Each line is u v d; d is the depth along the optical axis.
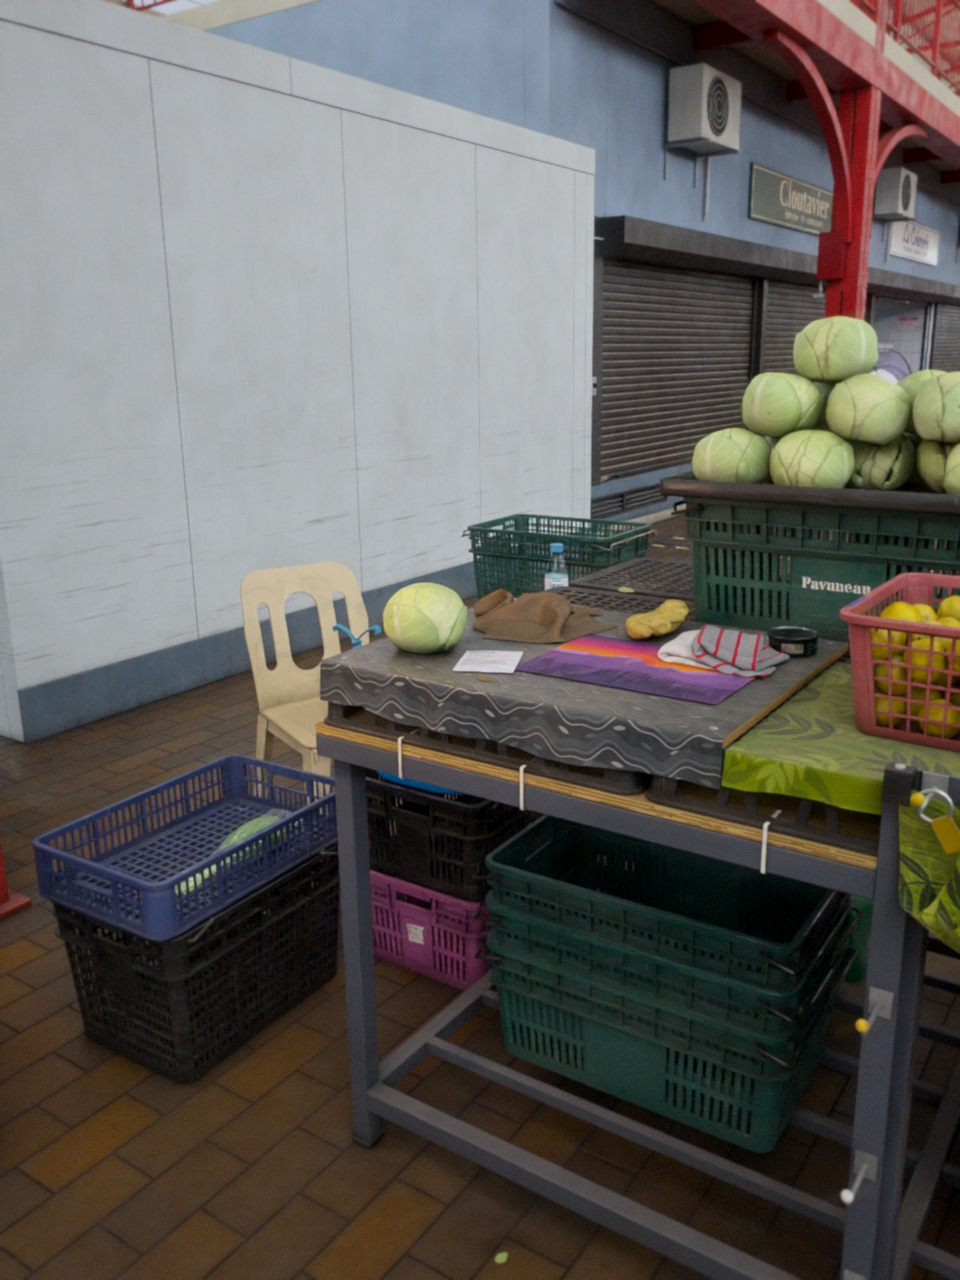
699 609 2.050
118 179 4.233
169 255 4.481
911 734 1.407
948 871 1.254
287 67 4.870
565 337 7.208
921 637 1.420
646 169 8.581
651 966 1.854
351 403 5.536
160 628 4.707
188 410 4.672
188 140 4.482
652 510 9.528
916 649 1.366
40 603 4.201
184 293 4.571
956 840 1.208
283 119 4.897
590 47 7.644
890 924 1.312
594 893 1.877
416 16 7.730
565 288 7.123
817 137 11.718
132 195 4.296
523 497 7.041
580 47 7.536
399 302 5.742
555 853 2.230
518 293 6.671
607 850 2.298
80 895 2.188
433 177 5.837
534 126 7.403
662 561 2.681
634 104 8.279
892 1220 1.440
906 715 1.404
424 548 6.222
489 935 2.059
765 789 1.376
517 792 1.601
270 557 5.204
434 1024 2.209
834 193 10.153
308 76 4.982
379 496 5.822
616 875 2.295
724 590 2.010
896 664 1.388
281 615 3.290
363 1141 2.040
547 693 1.598
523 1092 2.031
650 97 8.475
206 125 4.548
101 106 4.129
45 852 2.204
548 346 7.045
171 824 2.563
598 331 8.292
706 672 1.684
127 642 4.570
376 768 1.757
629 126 8.261
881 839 1.295
